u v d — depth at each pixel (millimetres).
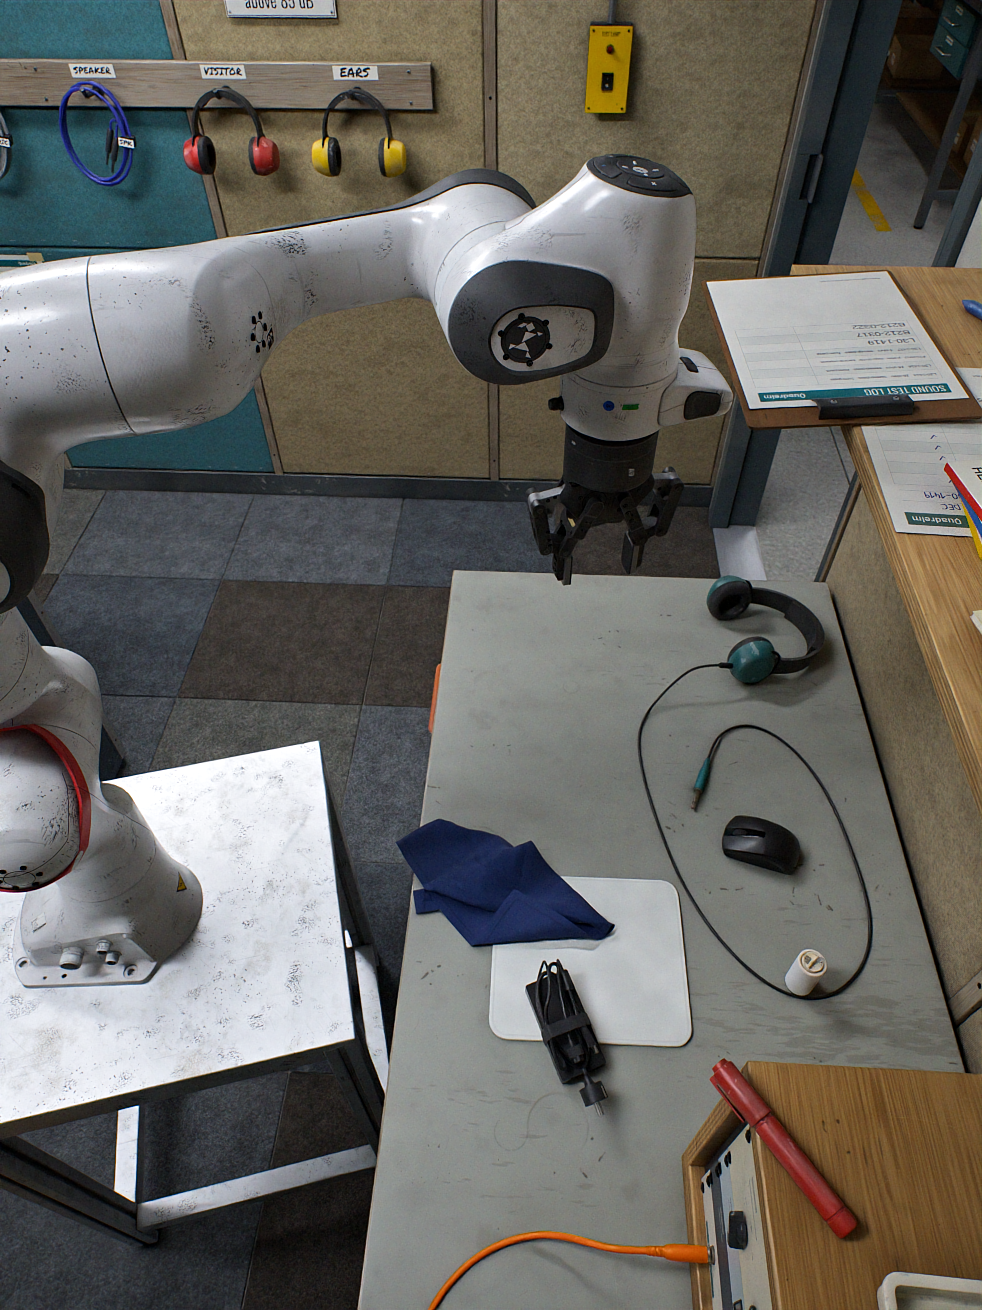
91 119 2041
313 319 2388
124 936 974
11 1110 933
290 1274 1463
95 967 1026
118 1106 970
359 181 2111
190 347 523
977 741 597
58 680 779
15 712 723
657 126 1985
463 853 1137
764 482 2606
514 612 1437
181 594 2551
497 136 2021
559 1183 893
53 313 503
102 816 829
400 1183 894
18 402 519
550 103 1962
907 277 1053
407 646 2407
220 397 557
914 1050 976
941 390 870
